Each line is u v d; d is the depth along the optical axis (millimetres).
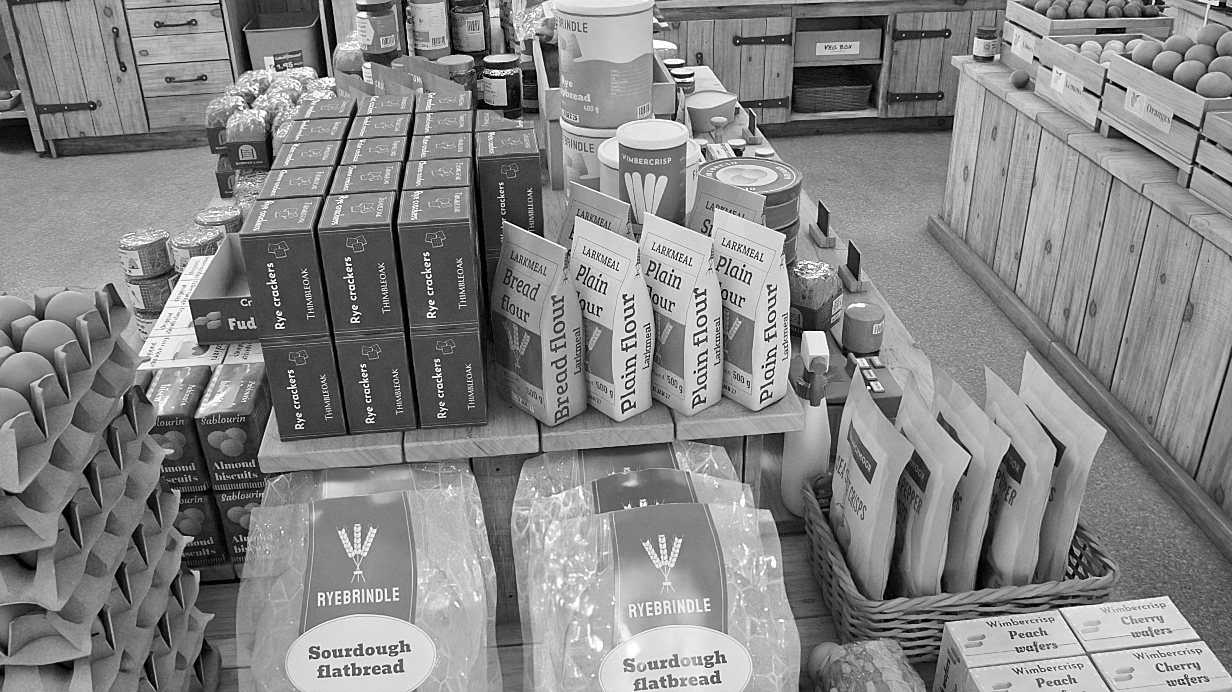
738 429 1140
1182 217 2380
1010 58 3411
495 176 1186
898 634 1181
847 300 1974
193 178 4515
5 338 900
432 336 1074
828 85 4982
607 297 1075
